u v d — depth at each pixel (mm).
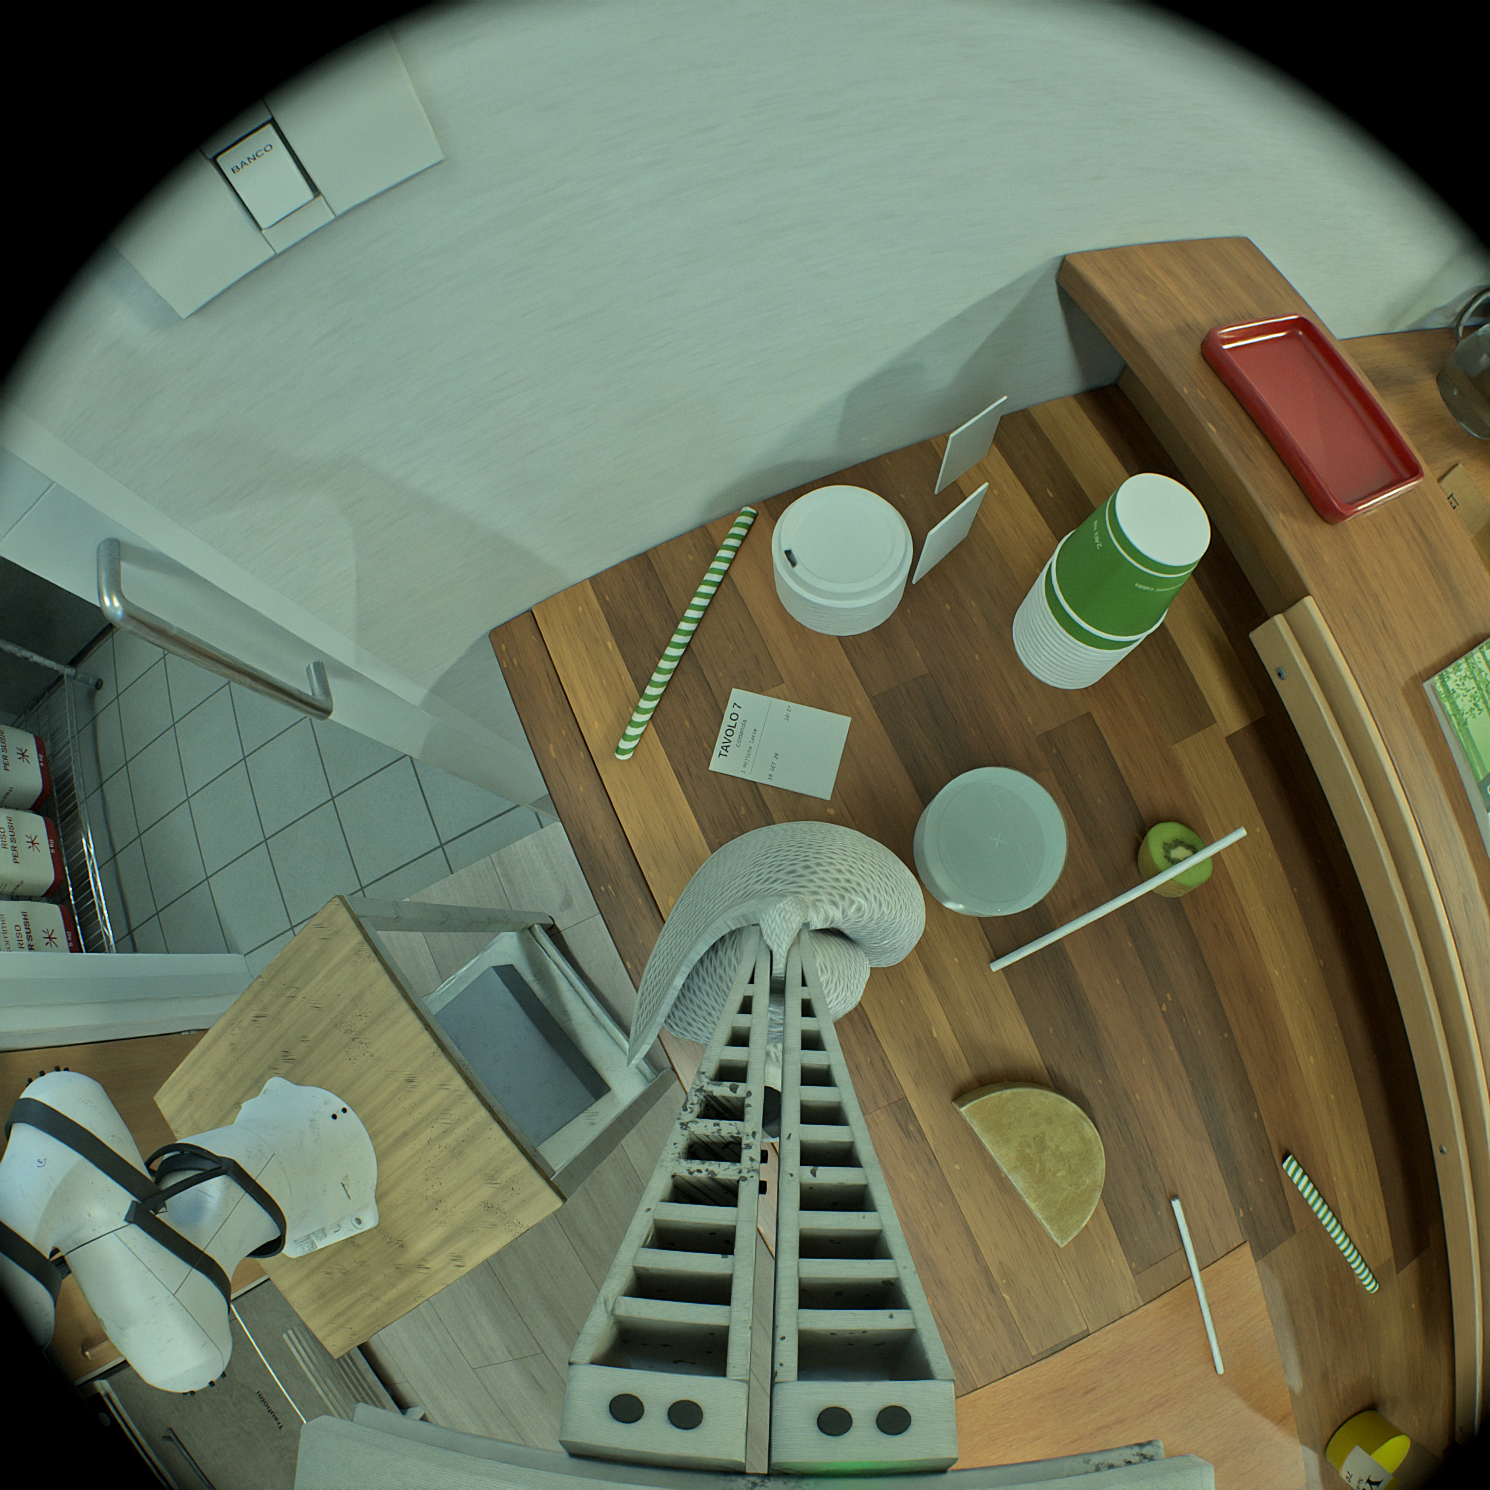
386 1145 711
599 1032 1299
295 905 1483
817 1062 141
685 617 580
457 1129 712
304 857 1493
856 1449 80
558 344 346
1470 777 353
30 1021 780
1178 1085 546
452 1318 1382
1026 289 440
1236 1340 516
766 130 253
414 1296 692
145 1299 341
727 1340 99
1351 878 559
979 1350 526
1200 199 364
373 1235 700
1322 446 379
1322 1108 539
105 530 304
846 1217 113
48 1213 301
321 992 729
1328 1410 500
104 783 1528
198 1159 488
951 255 385
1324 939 555
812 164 283
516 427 394
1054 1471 81
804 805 574
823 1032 148
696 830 574
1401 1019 544
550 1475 69
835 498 534
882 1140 548
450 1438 81
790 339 421
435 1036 732
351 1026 725
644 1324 97
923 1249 538
